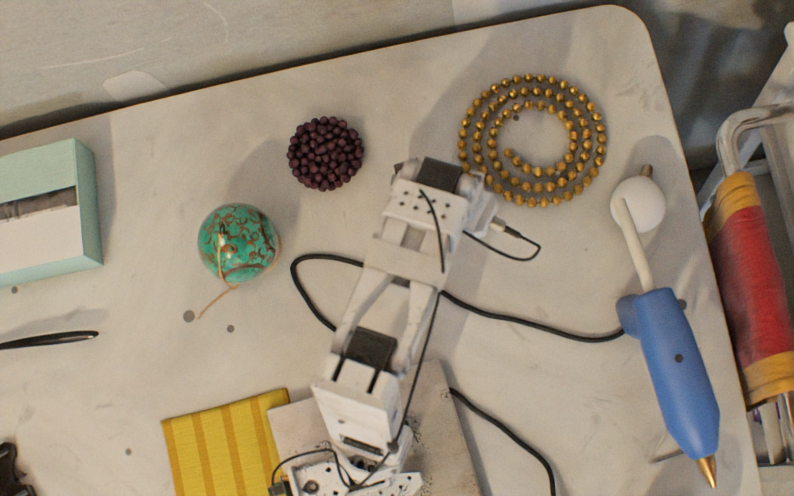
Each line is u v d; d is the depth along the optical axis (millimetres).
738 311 842
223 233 835
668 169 889
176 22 851
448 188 667
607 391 848
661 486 822
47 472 888
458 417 858
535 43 934
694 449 706
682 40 1084
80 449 890
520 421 851
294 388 881
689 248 869
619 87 913
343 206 916
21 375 914
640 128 901
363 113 936
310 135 920
